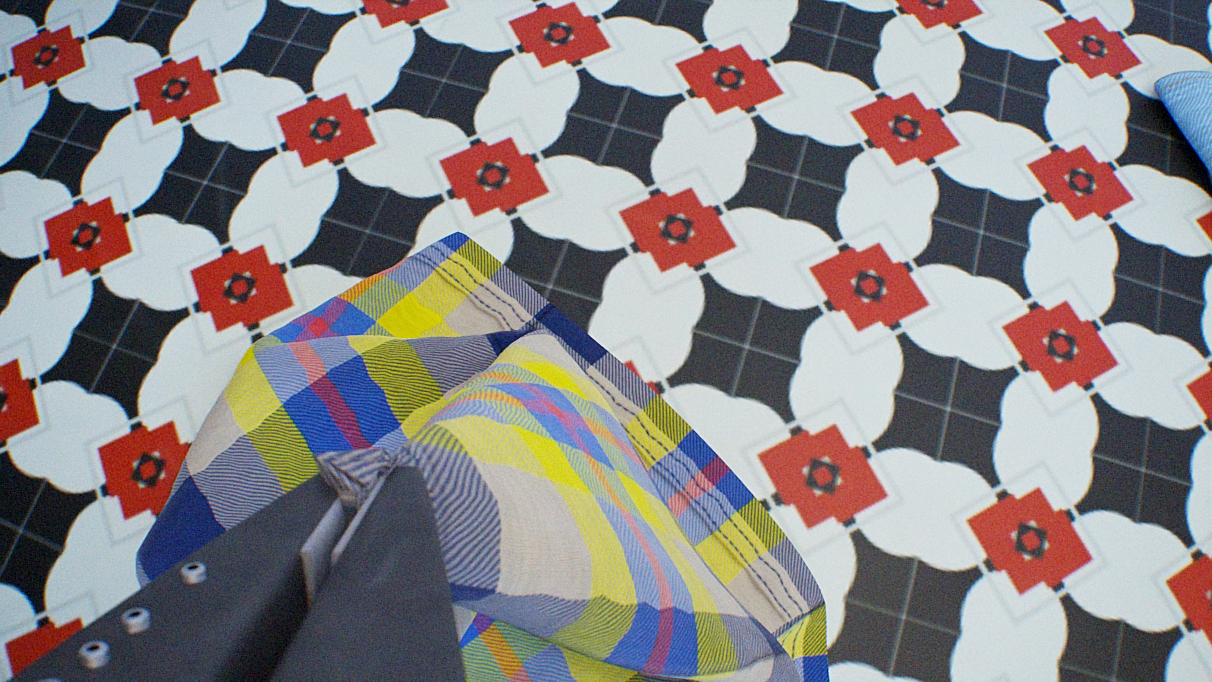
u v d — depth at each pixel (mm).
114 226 360
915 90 380
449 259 343
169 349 338
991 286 344
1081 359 332
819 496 314
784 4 399
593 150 370
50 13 407
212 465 299
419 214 359
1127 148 369
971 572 303
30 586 303
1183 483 313
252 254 353
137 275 351
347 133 375
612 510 191
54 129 380
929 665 291
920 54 388
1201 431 320
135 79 389
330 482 118
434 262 342
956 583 302
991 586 301
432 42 393
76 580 304
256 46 394
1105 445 319
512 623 162
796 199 360
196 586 90
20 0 411
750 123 374
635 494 226
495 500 144
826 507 313
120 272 351
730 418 325
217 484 297
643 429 314
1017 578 302
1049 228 354
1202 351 333
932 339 336
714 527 306
